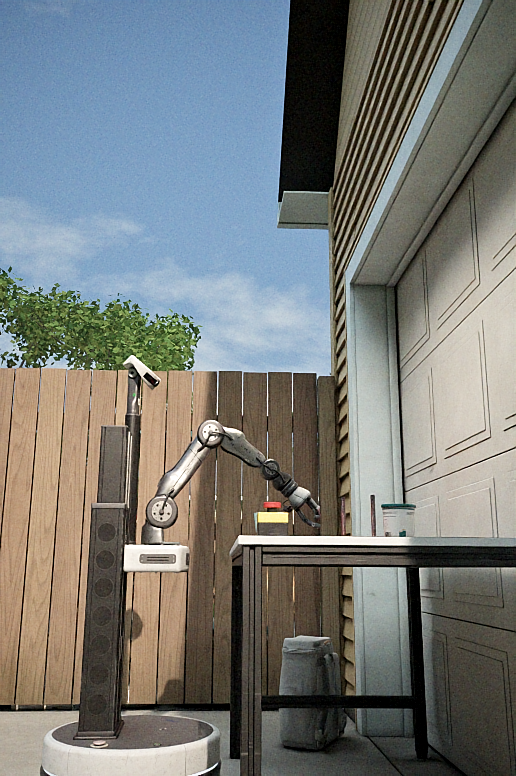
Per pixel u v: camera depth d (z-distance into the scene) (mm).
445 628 2853
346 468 3809
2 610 3825
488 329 2447
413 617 2995
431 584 3018
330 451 4031
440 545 1591
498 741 2291
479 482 2496
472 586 2537
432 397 3063
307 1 4310
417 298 3304
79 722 2103
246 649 1533
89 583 2192
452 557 1605
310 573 3943
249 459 2408
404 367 3545
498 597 2315
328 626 3814
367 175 3466
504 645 2272
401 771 2692
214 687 3786
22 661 3772
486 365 2460
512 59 2092
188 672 3797
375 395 3607
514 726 2191
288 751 2969
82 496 3981
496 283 2384
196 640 3836
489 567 2209
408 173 2691
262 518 1663
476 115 2347
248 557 1577
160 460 4047
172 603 3873
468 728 2560
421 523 3178
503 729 2253
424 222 3053
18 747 3020
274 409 4145
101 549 2218
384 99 3078
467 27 2000
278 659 3833
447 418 2841
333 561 1583
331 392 4110
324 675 3099
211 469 4048
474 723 2502
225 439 2405
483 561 1596
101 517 2240
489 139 2474
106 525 2235
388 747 3050
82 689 2123
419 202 2901
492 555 1609
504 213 2308
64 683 3757
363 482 3503
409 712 3259
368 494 3491
